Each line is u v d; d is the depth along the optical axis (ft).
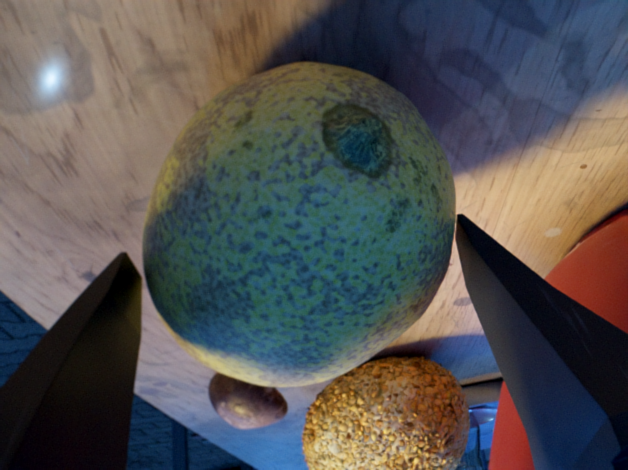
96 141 0.395
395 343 1.060
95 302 0.286
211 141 0.294
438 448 1.050
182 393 0.989
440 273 0.402
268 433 1.453
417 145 0.358
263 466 1.887
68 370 0.246
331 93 0.320
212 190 0.287
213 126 0.301
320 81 0.322
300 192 0.293
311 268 0.306
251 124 0.295
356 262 0.319
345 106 0.322
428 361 1.133
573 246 0.876
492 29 0.439
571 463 0.348
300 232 0.296
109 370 0.293
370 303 0.343
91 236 0.498
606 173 0.700
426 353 1.170
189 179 0.292
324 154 0.300
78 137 0.382
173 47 0.351
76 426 0.249
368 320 0.352
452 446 1.087
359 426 0.975
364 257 0.322
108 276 0.308
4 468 0.181
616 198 0.769
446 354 1.215
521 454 0.605
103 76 0.345
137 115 0.391
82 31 0.304
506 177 0.645
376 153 0.321
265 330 0.320
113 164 0.426
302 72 0.330
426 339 1.088
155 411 8.012
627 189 0.754
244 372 0.363
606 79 0.535
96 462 0.266
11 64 0.293
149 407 7.769
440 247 0.381
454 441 1.091
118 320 0.309
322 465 0.996
